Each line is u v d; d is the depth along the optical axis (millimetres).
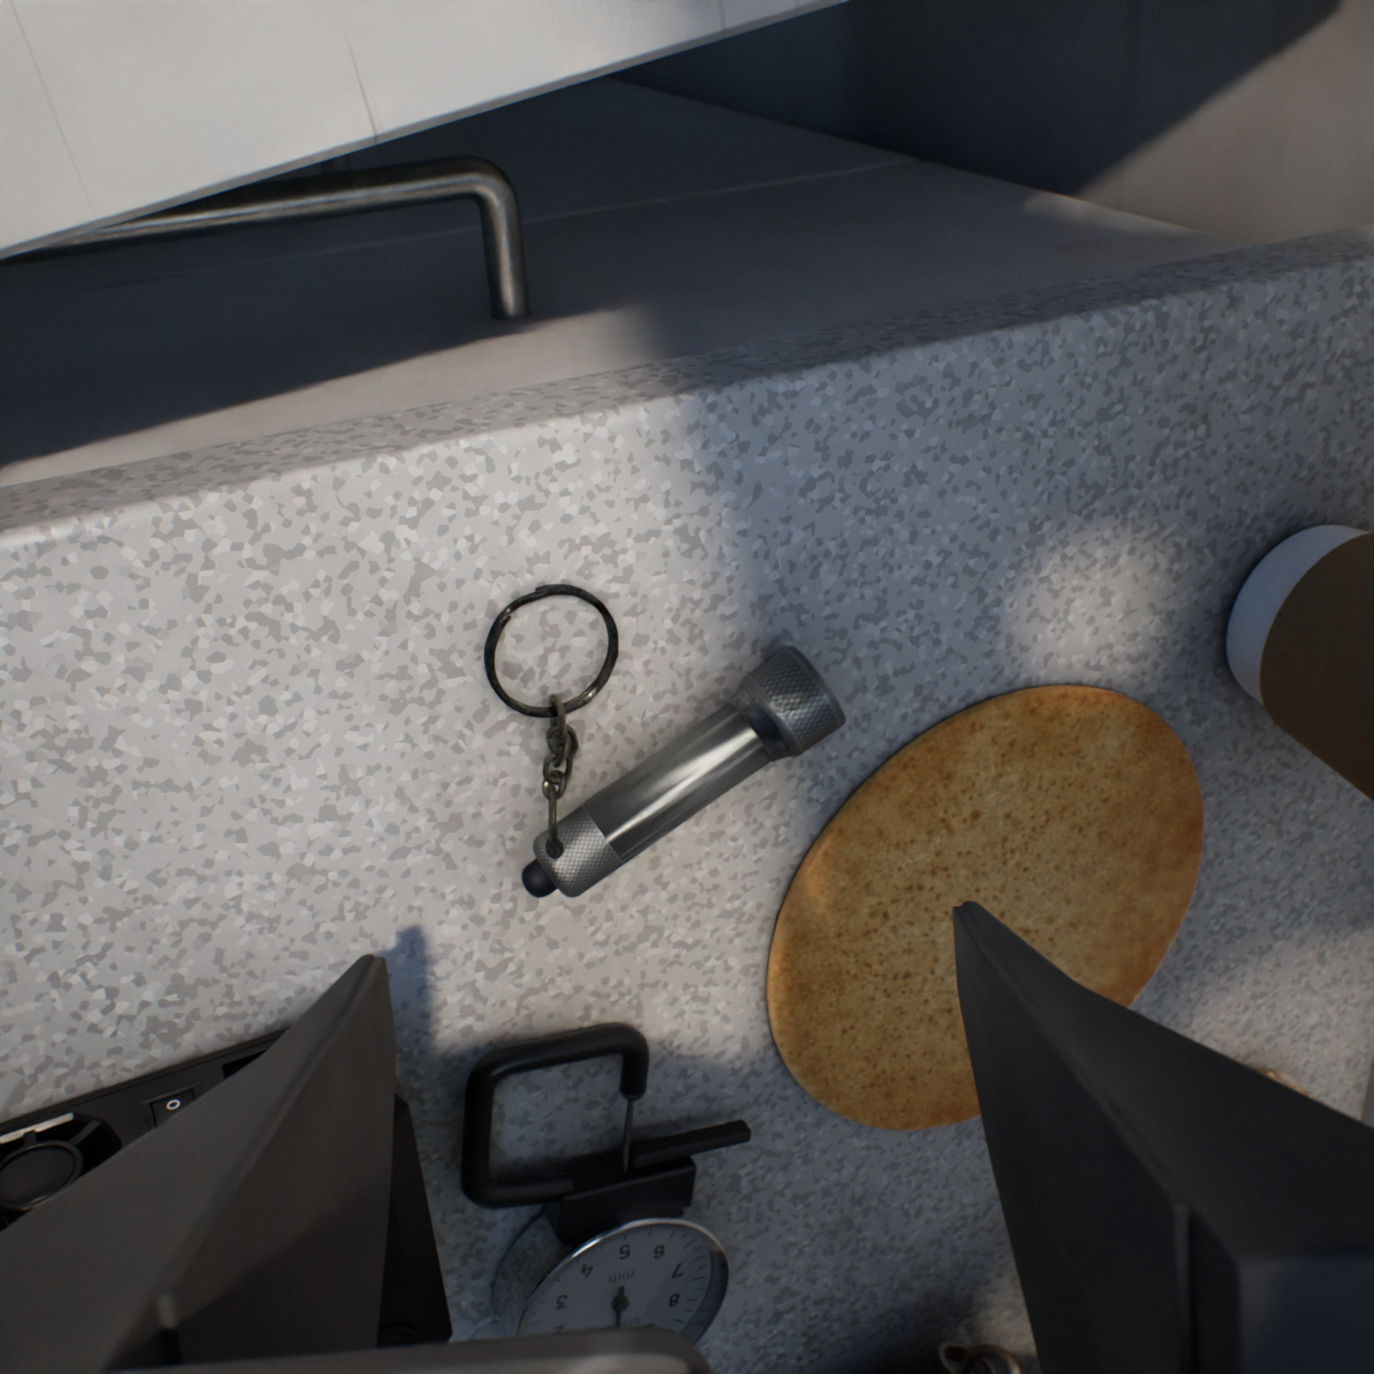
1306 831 402
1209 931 403
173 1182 129
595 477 274
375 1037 173
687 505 284
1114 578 336
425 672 276
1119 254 403
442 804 289
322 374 351
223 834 273
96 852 264
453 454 261
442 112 224
